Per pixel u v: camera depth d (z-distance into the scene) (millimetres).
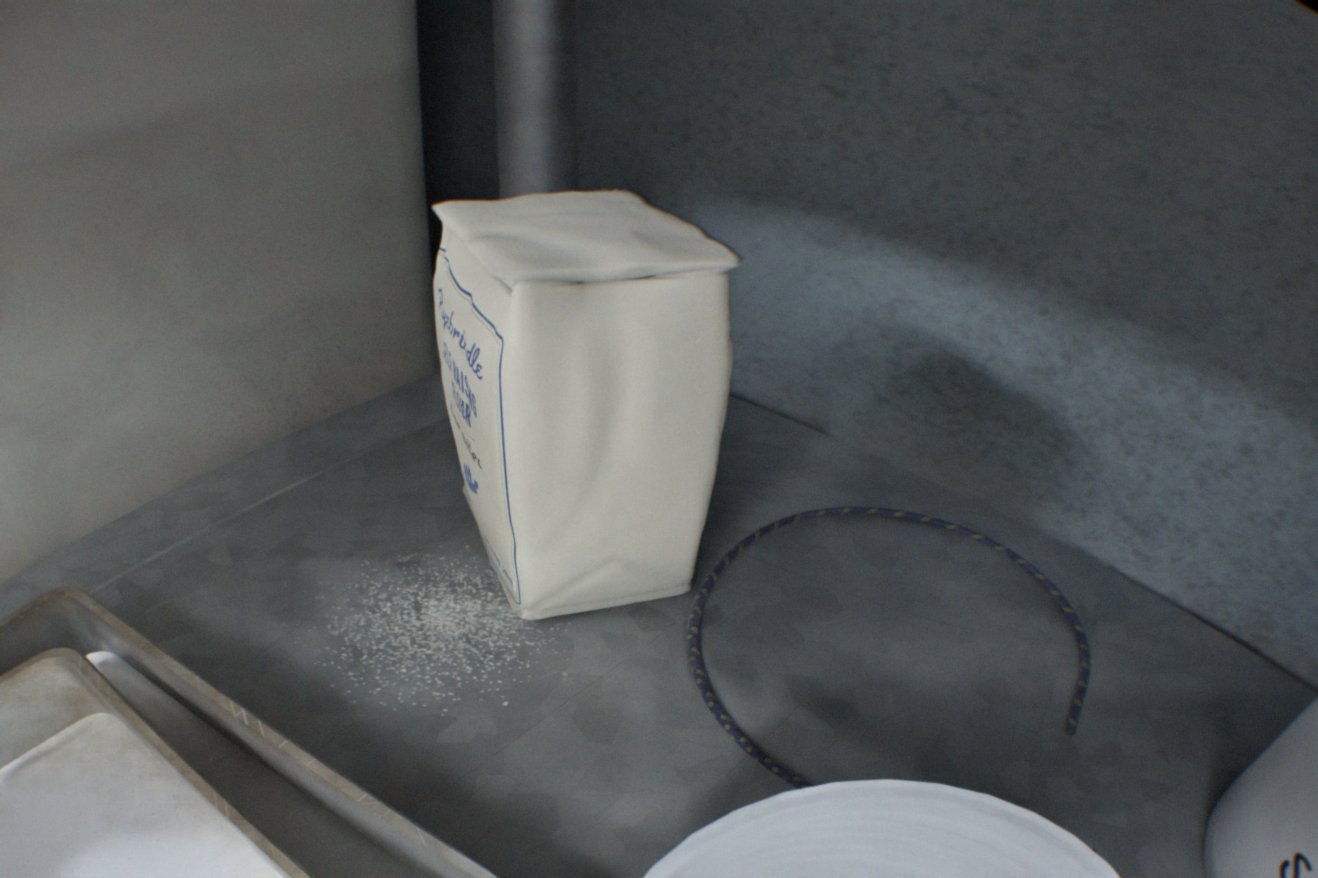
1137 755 353
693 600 405
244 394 515
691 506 343
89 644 376
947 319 435
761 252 475
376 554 424
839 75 327
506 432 291
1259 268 280
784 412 579
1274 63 162
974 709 368
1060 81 256
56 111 268
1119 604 409
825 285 468
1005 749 355
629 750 356
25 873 312
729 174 434
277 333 493
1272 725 362
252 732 305
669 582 392
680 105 402
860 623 397
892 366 489
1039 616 402
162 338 439
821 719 365
